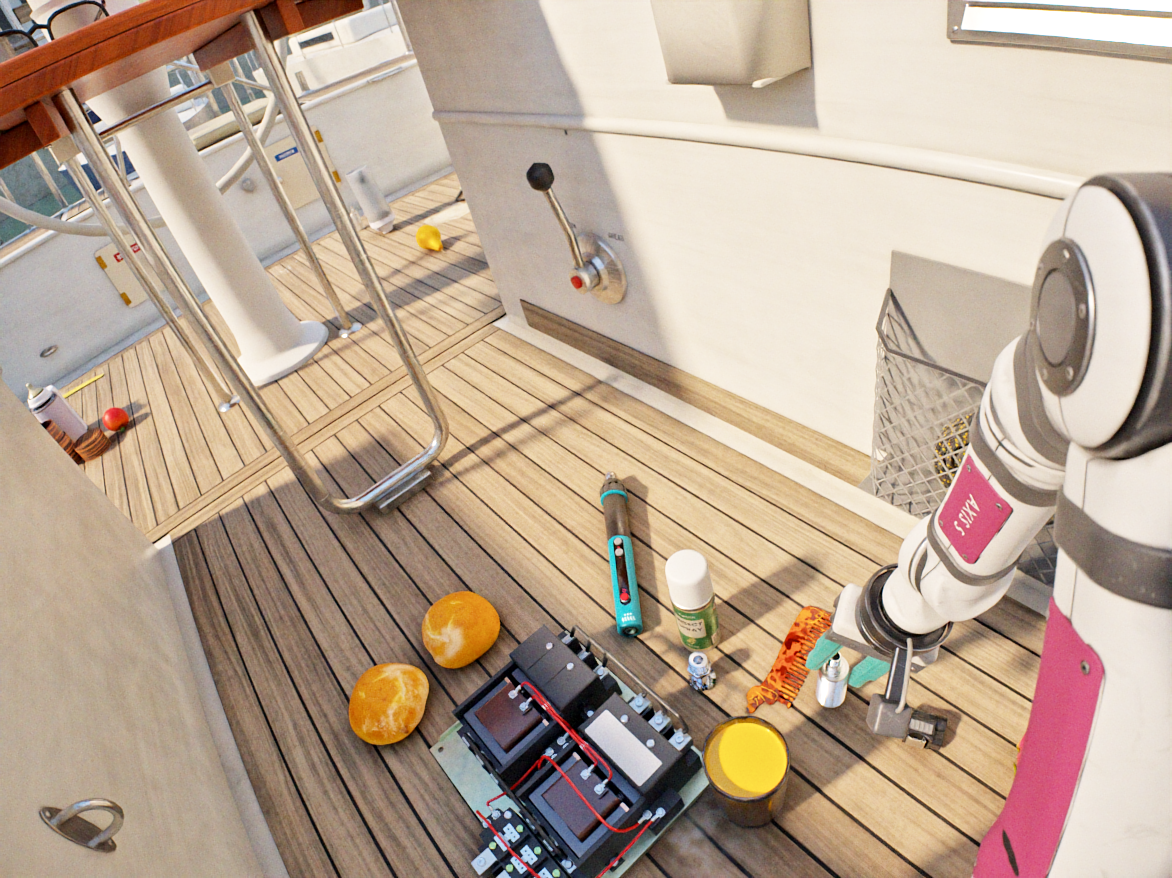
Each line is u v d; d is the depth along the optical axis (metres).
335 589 0.884
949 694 0.589
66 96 0.519
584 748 0.570
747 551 0.781
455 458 1.049
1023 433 0.203
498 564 0.857
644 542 0.830
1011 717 0.554
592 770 0.587
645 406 1.040
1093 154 0.382
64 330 1.813
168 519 1.107
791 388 0.790
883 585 0.451
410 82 2.251
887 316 0.603
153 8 0.487
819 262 0.638
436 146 2.428
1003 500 0.254
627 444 0.980
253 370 1.436
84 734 0.479
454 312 1.457
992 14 0.372
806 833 0.528
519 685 0.639
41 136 0.494
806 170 0.583
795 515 0.806
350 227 0.779
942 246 0.520
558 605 0.784
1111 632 0.138
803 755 0.582
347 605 0.857
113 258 1.831
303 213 2.202
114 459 1.336
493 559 0.865
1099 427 0.131
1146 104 0.337
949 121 0.450
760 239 0.683
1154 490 0.124
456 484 0.999
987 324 0.525
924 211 0.514
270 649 0.824
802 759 0.579
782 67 0.497
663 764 0.541
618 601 0.735
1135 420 0.121
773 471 0.871
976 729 0.556
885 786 0.541
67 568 0.661
